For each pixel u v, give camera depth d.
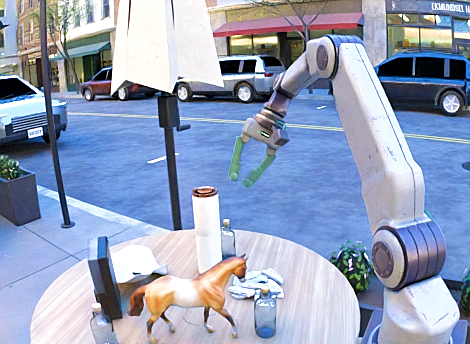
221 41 18.282
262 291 0.600
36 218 2.988
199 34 1.207
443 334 0.333
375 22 13.873
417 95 9.095
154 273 0.839
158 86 1.141
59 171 2.751
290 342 0.597
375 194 0.435
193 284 0.585
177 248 0.959
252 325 0.650
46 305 0.693
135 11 1.140
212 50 1.244
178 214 1.455
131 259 0.871
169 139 1.371
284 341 0.601
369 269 1.256
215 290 0.584
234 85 12.295
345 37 0.509
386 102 0.455
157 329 0.642
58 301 0.713
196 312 0.694
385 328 0.382
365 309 1.145
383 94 0.461
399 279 0.377
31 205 2.931
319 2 15.034
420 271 0.373
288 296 0.734
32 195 2.929
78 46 25.333
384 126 0.435
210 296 0.583
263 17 16.719
